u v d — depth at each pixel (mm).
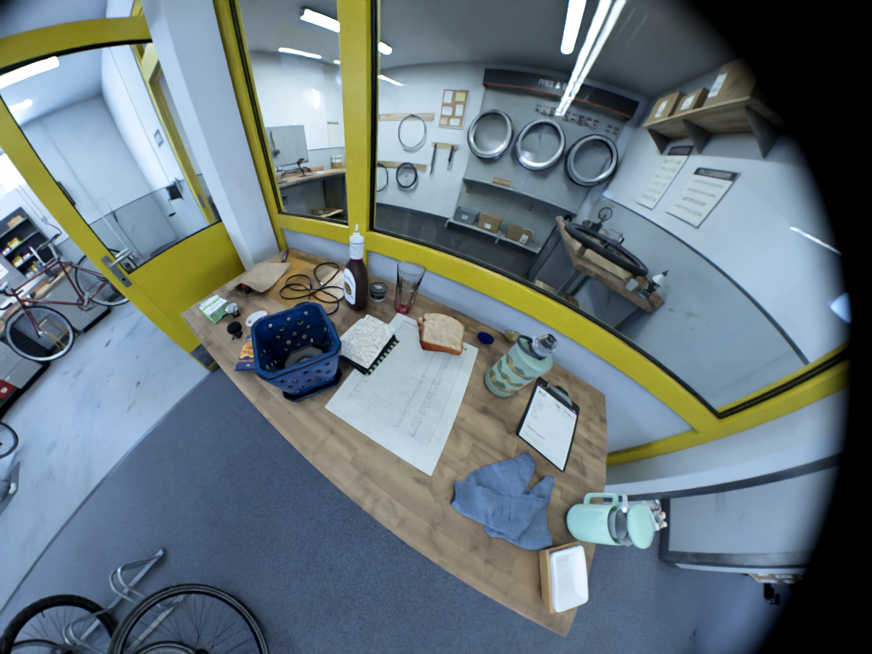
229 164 683
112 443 1115
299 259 897
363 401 468
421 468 375
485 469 360
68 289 1590
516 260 2474
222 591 645
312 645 553
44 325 1650
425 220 3371
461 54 1140
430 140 2446
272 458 1106
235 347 586
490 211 2725
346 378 507
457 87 1619
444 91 1740
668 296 518
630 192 903
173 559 739
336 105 2206
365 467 383
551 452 357
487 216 2601
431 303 669
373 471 378
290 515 927
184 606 600
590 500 282
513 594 218
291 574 756
